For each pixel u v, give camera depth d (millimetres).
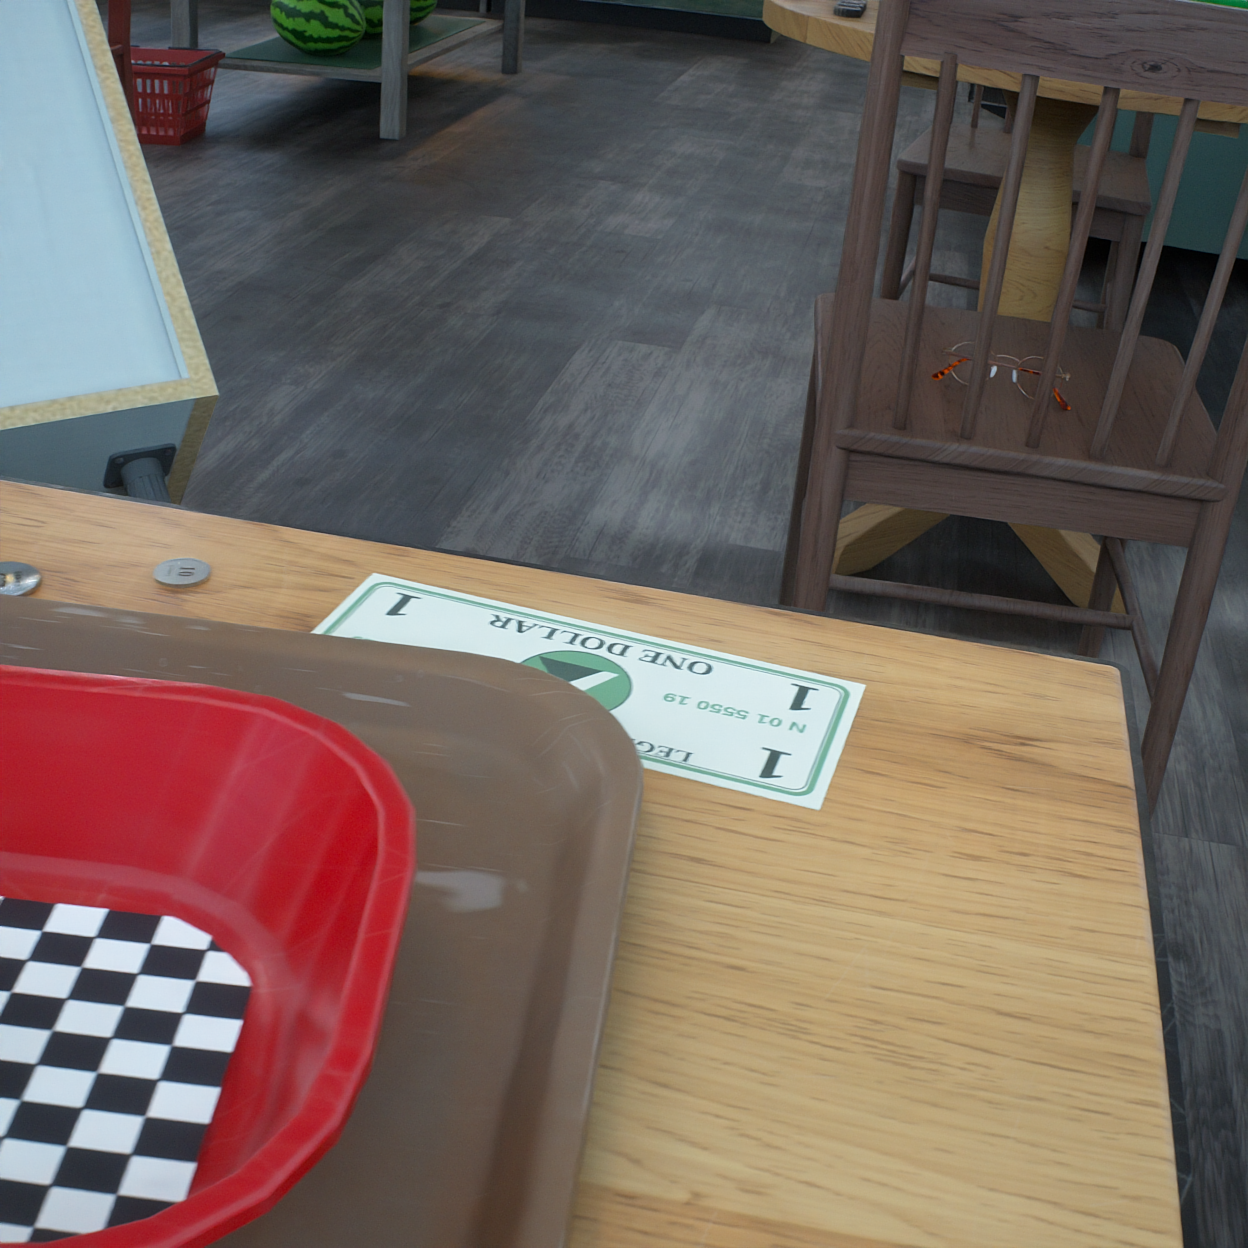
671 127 4799
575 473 2404
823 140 4828
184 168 3936
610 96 5190
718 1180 287
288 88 4965
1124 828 398
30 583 461
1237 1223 1203
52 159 1446
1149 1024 332
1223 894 1595
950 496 1452
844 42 1762
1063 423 1491
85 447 1386
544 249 3471
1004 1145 299
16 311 1368
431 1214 270
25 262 1391
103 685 330
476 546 2162
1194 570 1439
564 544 2189
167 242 1437
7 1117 272
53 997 301
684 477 2424
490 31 5240
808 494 1466
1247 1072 1361
